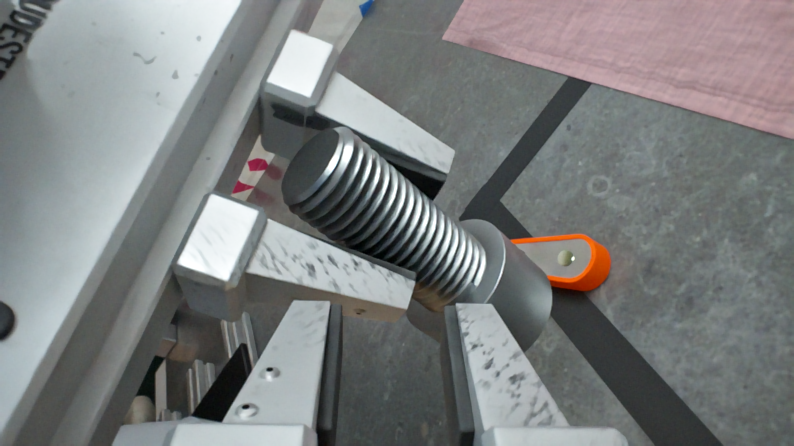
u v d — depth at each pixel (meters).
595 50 0.345
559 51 0.370
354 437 0.381
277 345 0.088
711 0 0.296
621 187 0.296
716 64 0.280
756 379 0.218
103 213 0.093
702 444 0.223
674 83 0.294
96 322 0.095
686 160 0.274
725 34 0.282
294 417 0.074
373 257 0.121
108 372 0.100
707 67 0.283
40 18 0.103
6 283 0.087
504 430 0.070
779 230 0.231
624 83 0.319
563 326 0.291
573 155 0.329
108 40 0.104
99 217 0.093
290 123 0.129
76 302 0.088
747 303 0.230
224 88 0.118
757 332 0.223
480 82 0.424
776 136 0.246
